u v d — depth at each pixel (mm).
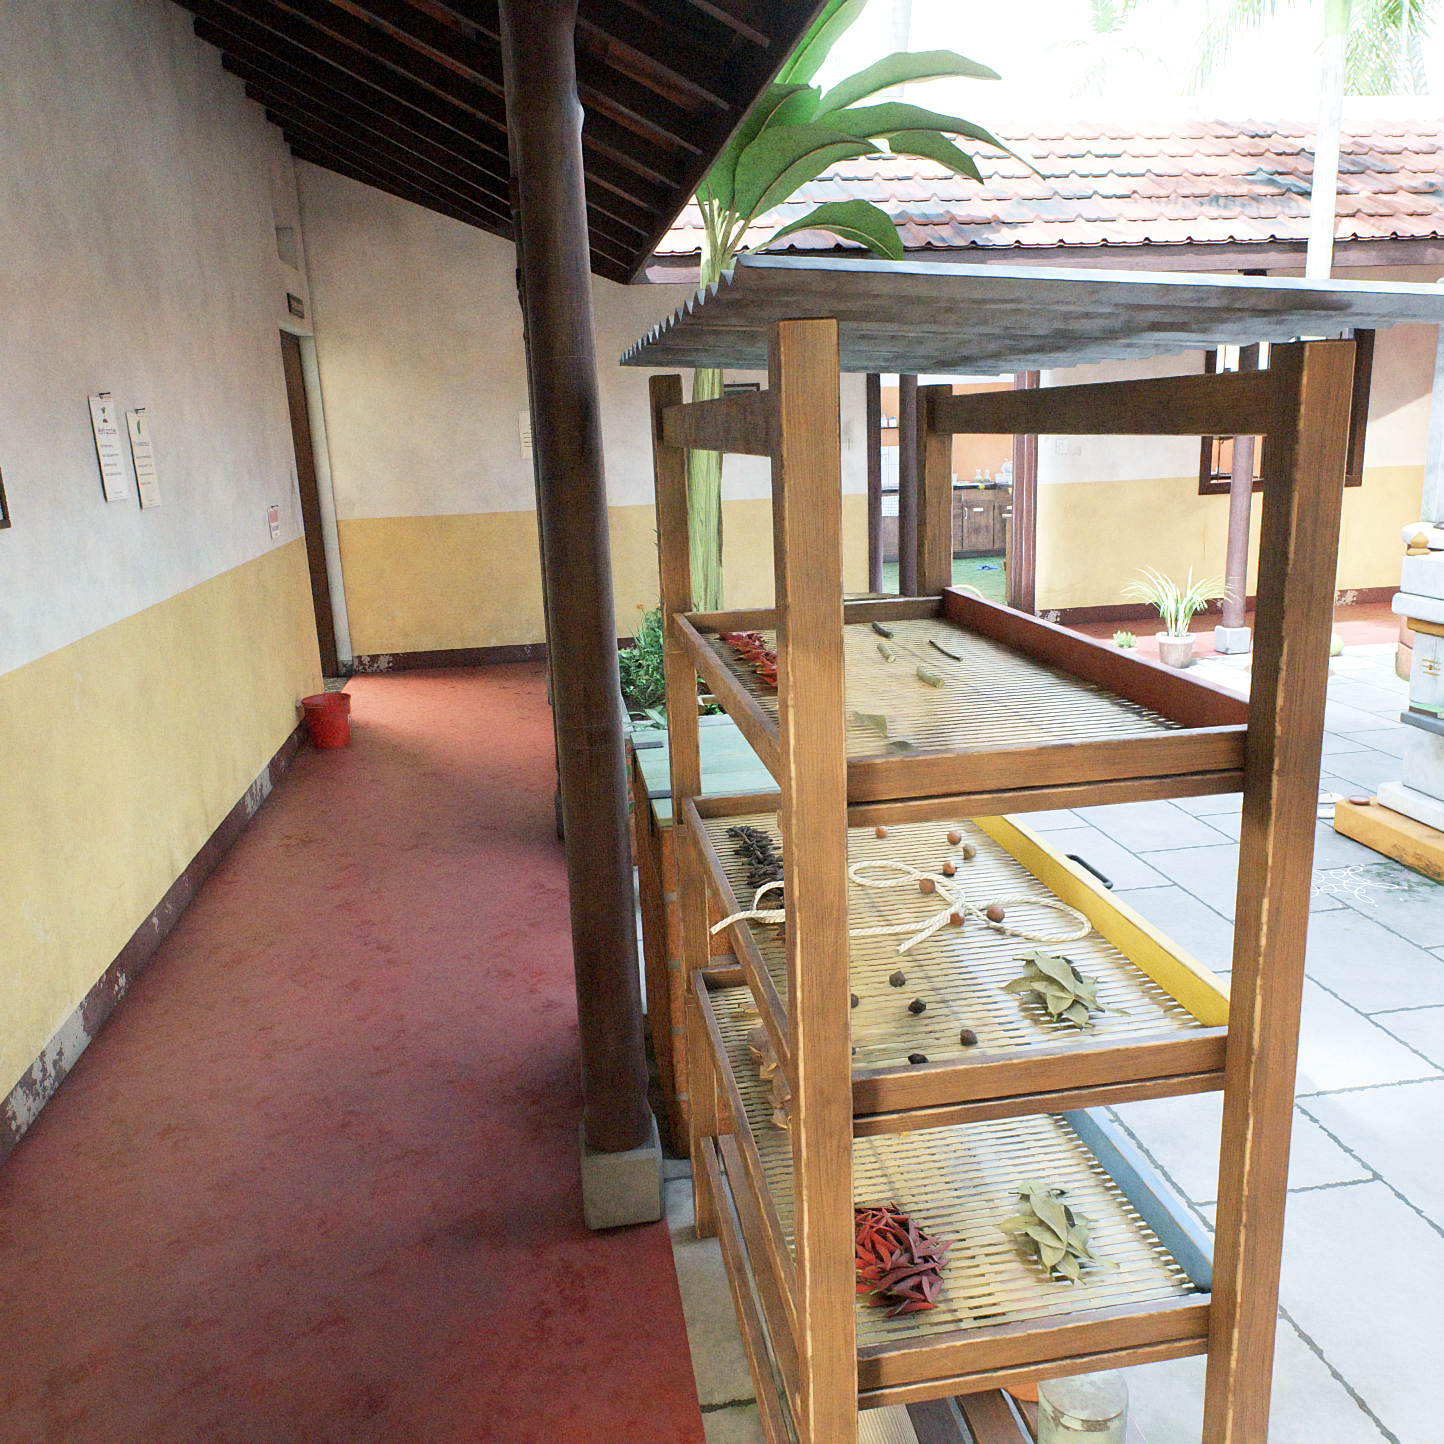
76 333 3454
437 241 7409
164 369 4270
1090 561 8571
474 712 6689
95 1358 2058
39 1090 2839
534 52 1859
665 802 2443
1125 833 4373
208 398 4830
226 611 4848
